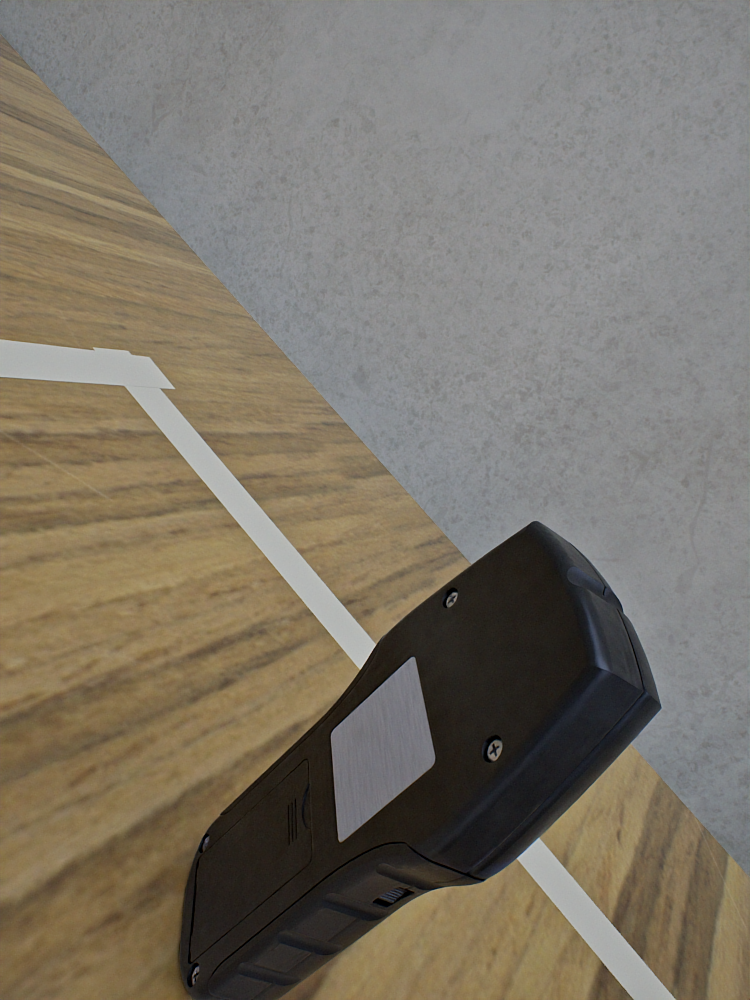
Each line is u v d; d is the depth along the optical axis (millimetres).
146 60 776
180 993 218
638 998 351
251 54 731
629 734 161
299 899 192
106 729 265
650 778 531
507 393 681
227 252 771
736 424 614
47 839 224
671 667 659
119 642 297
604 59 615
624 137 617
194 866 241
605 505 662
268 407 551
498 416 687
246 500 437
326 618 405
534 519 687
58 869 220
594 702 154
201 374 517
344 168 711
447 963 291
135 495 371
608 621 165
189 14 751
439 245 687
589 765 161
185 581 350
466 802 162
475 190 668
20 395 368
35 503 322
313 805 206
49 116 690
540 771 159
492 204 664
